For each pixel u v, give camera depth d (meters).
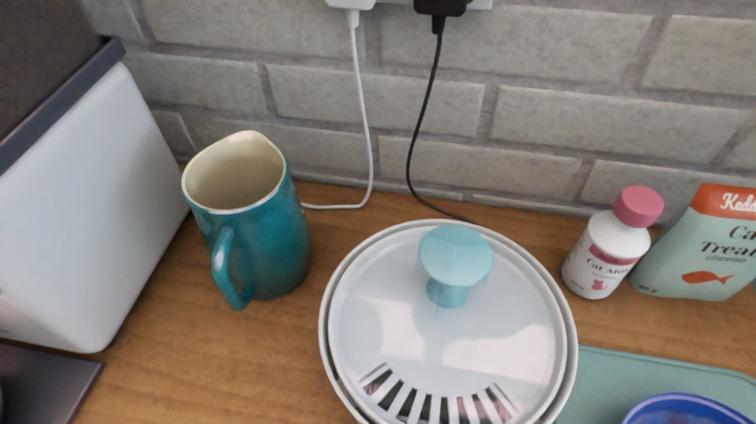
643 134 0.403
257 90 0.450
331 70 0.415
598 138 0.416
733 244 0.360
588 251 0.389
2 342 0.409
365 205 0.510
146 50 0.439
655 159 0.425
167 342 0.407
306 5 0.368
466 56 0.377
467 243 0.308
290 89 0.439
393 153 0.482
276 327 0.415
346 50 0.395
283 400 0.372
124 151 0.372
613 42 0.345
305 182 0.535
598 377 0.378
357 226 0.490
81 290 0.347
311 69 0.418
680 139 0.400
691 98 0.370
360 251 0.366
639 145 0.413
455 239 0.310
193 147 0.539
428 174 0.497
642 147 0.415
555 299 0.330
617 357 0.389
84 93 0.325
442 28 0.332
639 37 0.338
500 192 0.501
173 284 0.446
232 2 0.378
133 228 0.397
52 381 0.378
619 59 0.354
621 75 0.365
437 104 0.420
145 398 0.375
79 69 0.319
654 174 0.436
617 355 0.389
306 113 0.460
